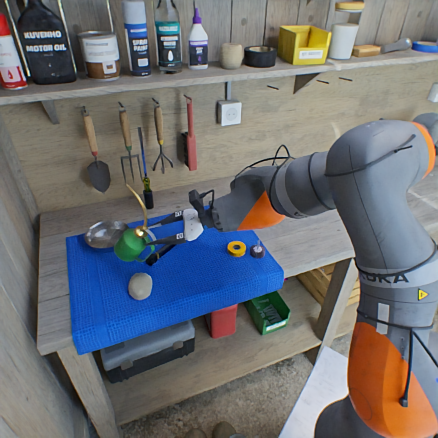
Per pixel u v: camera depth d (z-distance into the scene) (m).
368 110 1.651
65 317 0.928
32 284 1.114
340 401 0.839
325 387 0.981
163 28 0.987
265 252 1.143
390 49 1.365
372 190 0.520
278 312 1.731
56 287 1.012
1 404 0.674
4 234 0.945
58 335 0.883
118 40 1.136
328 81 1.465
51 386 1.056
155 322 0.963
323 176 0.684
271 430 1.506
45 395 0.973
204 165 1.467
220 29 1.242
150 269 1.072
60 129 1.157
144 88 0.998
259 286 1.059
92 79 0.998
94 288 1.008
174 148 1.365
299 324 1.690
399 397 0.551
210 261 1.106
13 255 0.982
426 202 1.404
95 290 1.002
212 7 1.189
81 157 1.240
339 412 0.795
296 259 1.123
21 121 1.097
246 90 1.340
